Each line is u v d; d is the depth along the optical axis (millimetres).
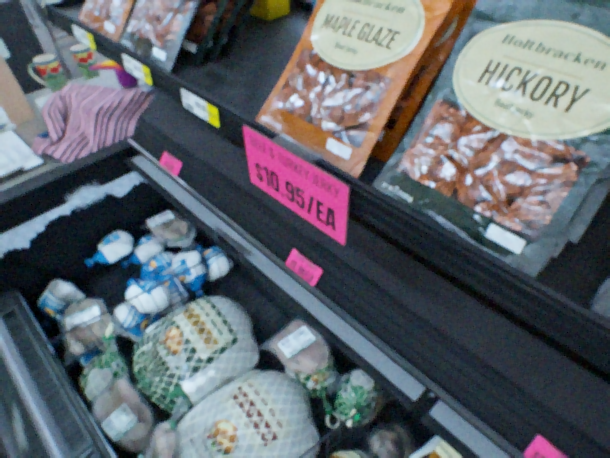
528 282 386
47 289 1334
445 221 442
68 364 1247
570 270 408
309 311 928
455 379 732
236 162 1094
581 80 382
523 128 401
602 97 372
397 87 490
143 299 1223
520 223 396
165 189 1236
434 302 773
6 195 1185
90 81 1556
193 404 1077
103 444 976
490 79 424
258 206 1022
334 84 529
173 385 1067
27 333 1199
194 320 1123
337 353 1255
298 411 985
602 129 371
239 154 1096
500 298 417
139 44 783
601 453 609
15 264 1284
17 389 793
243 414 944
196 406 1036
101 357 1128
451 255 439
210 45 782
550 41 406
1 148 1417
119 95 1461
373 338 808
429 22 474
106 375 1097
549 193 386
